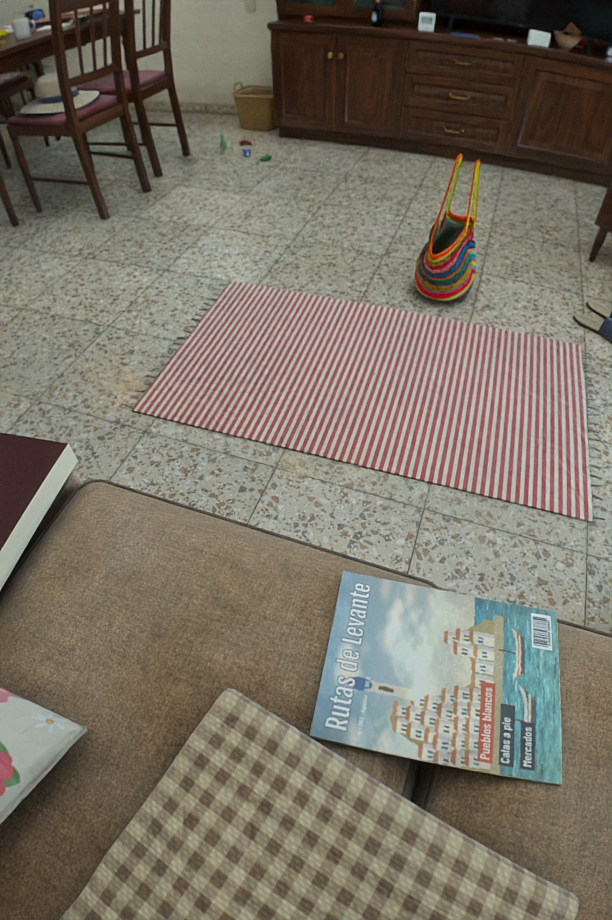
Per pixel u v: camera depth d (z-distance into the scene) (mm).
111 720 552
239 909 380
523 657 576
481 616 609
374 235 2139
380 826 422
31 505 677
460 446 1361
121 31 2442
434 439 1378
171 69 2452
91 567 663
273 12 2759
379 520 1220
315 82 2644
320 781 448
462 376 1543
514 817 473
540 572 1128
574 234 2184
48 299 1856
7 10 3096
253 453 1359
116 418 1447
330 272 1943
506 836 464
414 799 541
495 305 1801
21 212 2390
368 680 563
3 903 416
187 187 2502
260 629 610
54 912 417
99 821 476
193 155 2814
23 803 487
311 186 2484
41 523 755
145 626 615
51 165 2818
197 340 1665
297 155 2781
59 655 584
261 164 2693
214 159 2760
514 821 471
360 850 410
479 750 513
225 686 565
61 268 2003
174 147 2920
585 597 1086
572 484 1277
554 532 1194
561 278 1931
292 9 2454
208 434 1404
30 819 477
